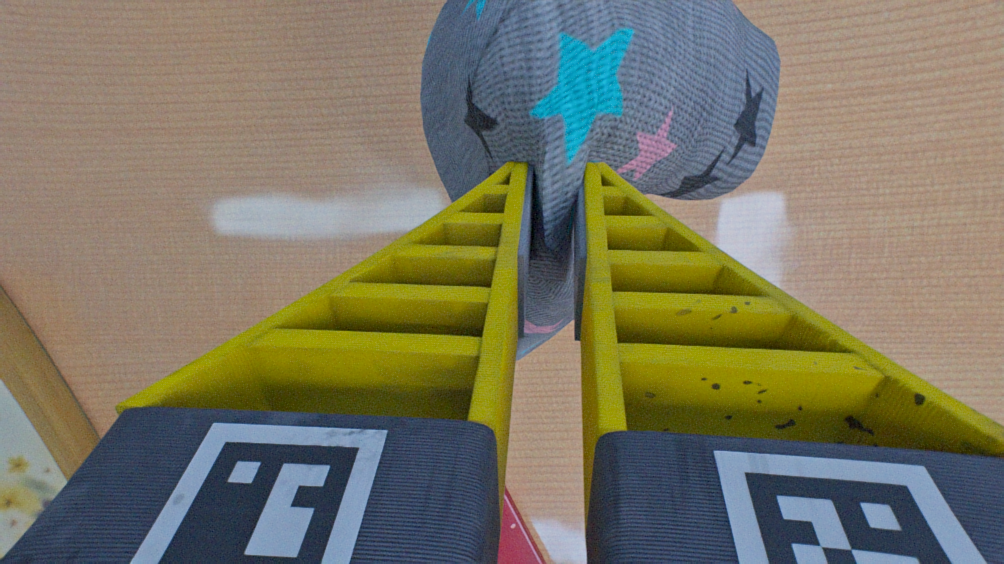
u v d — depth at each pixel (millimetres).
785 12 391
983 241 400
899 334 410
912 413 67
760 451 60
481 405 65
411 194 421
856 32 390
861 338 412
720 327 80
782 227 407
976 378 410
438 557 53
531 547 429
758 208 406
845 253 406
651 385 73
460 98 127
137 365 451
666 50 114
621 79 107
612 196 106
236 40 417
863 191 400
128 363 451
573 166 107
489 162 131
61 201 439
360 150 420
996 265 401
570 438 435
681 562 52
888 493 56
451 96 136
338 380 78
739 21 149
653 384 73
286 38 415
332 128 420
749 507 55
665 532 54
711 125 139
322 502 57
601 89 105
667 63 115
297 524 55
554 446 436
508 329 78
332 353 75
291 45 415
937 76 390
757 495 56
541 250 112
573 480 438
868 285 407
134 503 58
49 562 54
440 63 143
